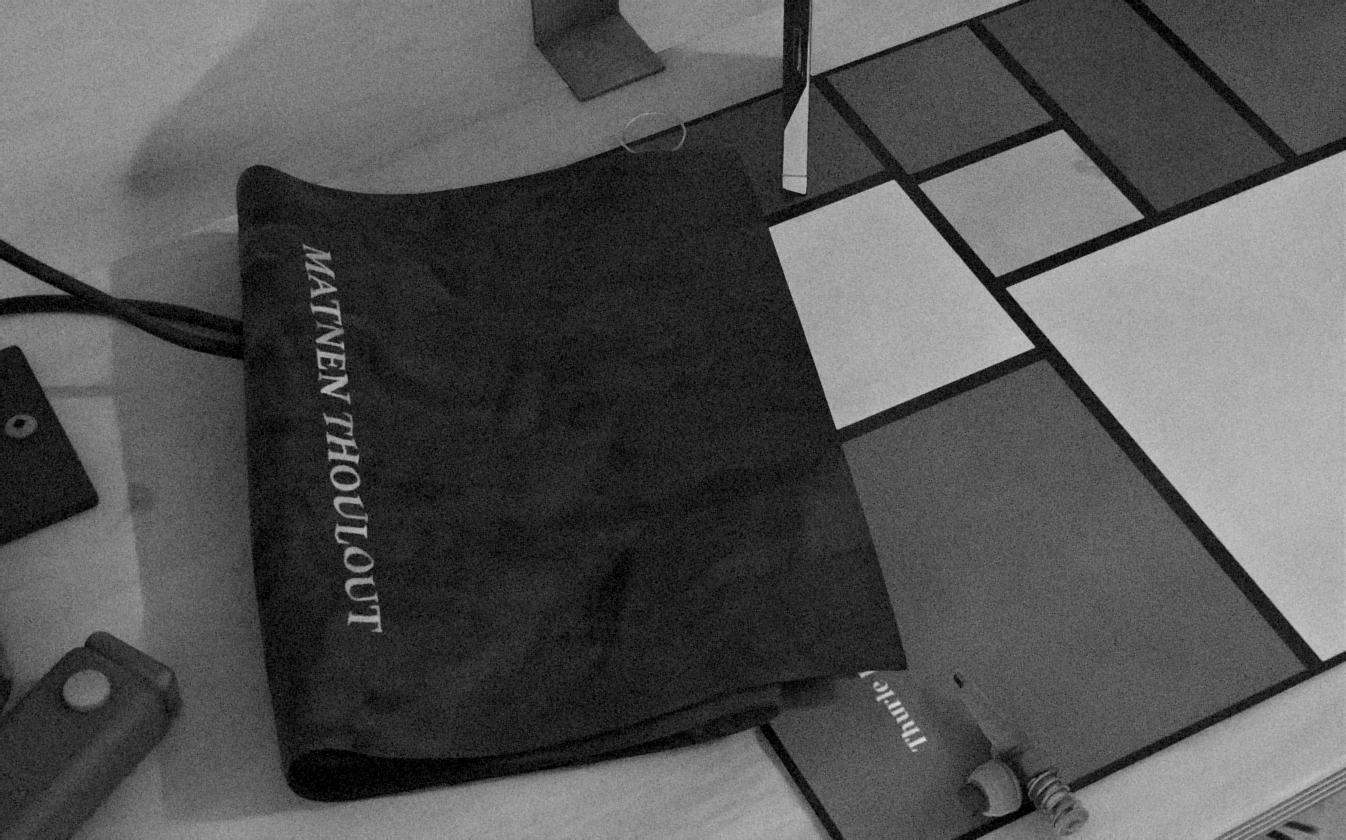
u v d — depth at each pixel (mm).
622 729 584
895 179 717
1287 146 724
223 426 660
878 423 655
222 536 635
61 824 562
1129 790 580
